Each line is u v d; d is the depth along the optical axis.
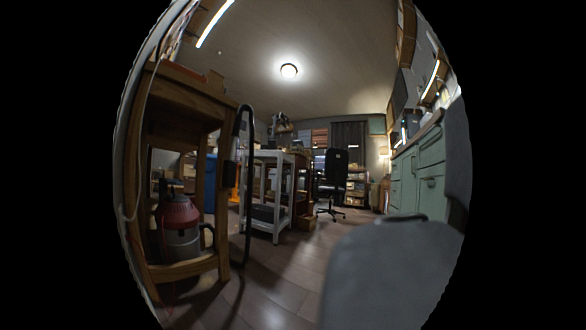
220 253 0.567
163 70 0.243
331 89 2.809
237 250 0.937
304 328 0.373
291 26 1.420
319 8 1.077
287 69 2.266
